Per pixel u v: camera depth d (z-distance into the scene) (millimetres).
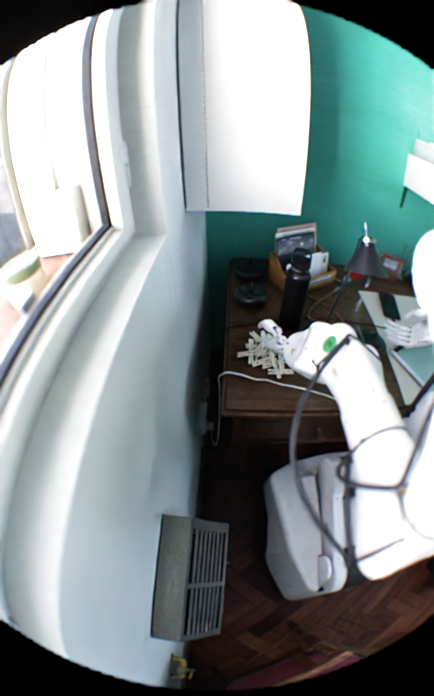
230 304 953
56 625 77
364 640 403
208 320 1416
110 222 374
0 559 108
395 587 653
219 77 352
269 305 942
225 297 1376
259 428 767
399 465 218
